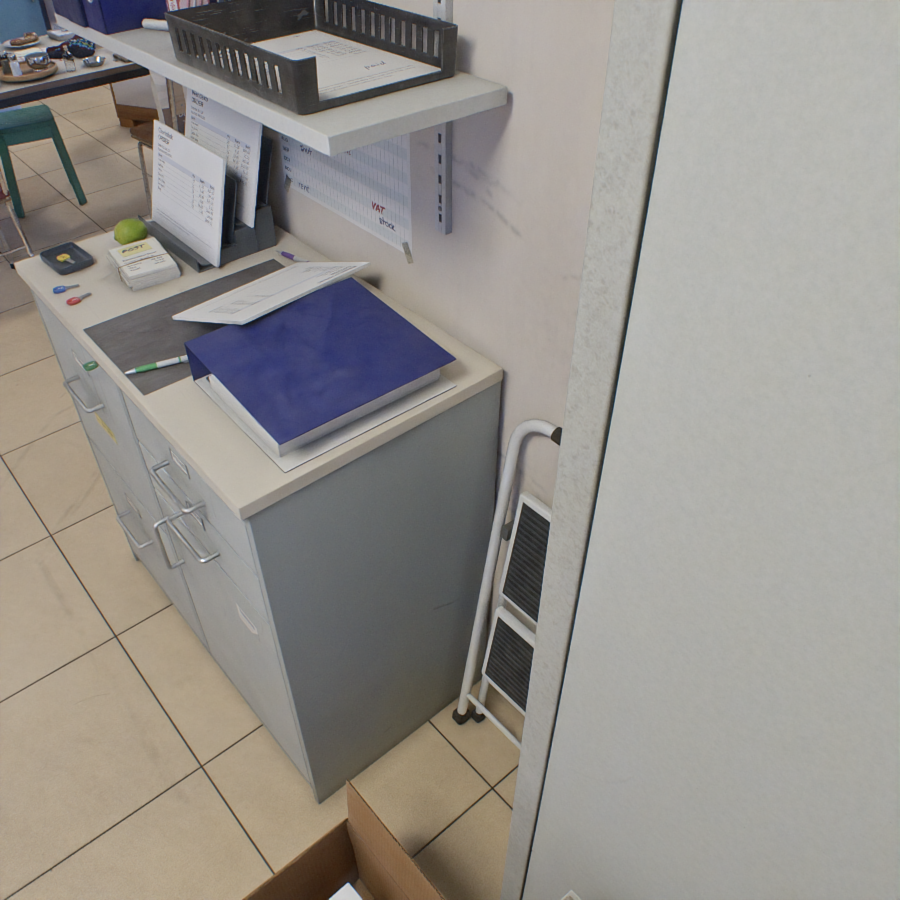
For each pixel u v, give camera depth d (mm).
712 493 485
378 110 948
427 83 1030
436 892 1150
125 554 2200
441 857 1590
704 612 539
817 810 537
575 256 1086
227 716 1827
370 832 1289
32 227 3765
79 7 1261
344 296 1330
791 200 363
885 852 503
